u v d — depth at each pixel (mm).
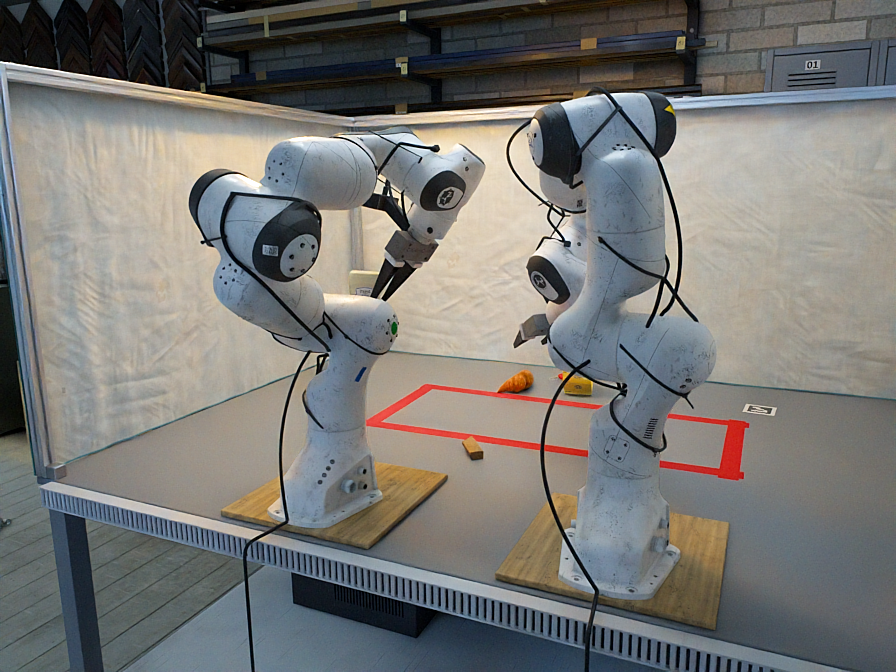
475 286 2403
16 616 2349
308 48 3348
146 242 1708
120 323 1657
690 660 920
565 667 1716
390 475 1439
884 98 1811
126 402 1689
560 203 1202
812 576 1071
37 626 2293
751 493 1362
